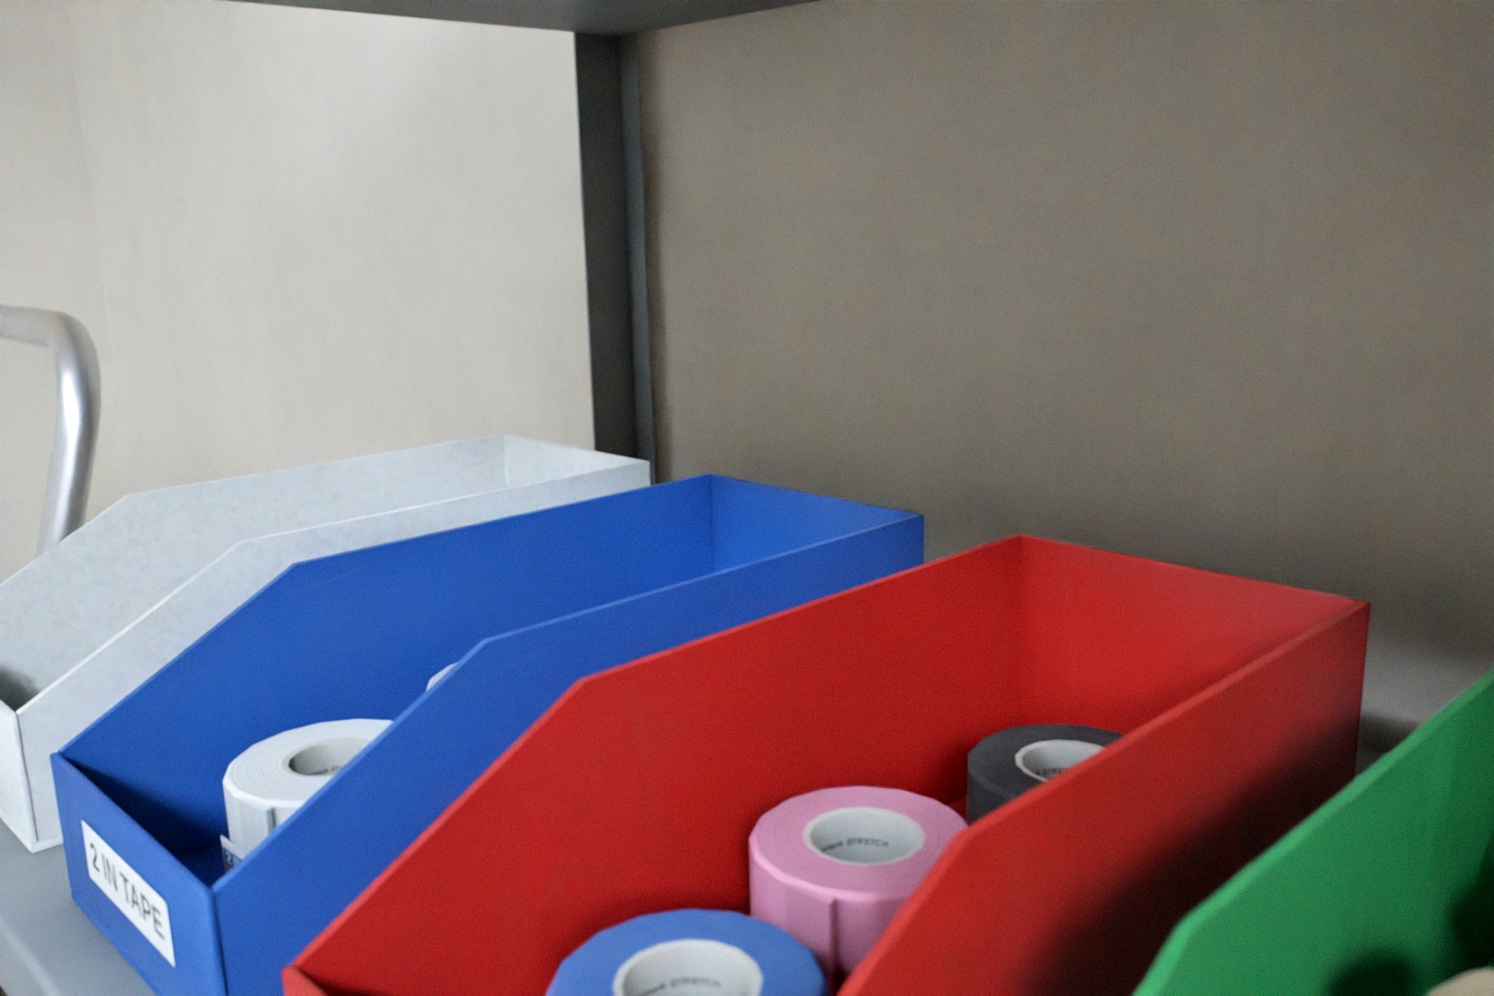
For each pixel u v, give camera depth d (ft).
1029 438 2.096
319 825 1.148
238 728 1.519
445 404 3.414
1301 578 1.808
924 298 2.201
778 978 0.948
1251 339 1.800
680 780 1.236
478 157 3.101
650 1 2.146
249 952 1.119
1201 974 0.745
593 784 1.159
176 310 4.671
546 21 2.345
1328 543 1.771
